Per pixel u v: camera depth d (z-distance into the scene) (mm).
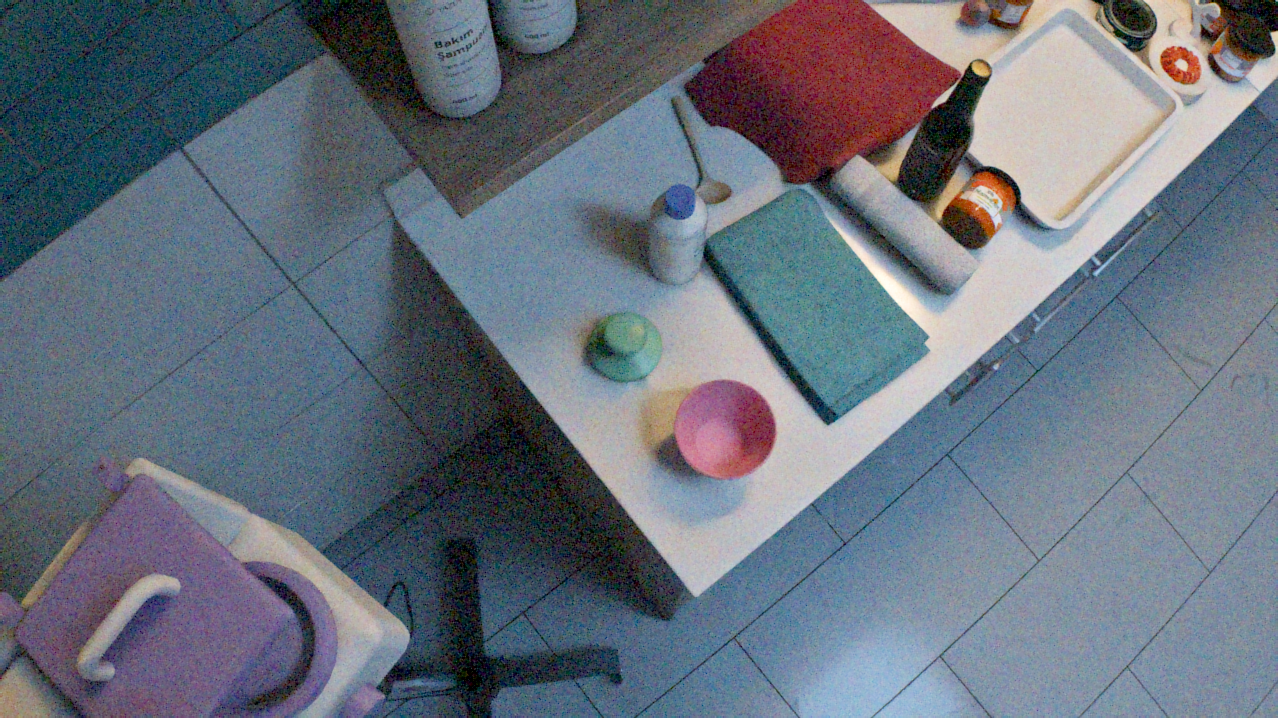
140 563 460
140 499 471
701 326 1011
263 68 746
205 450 1192
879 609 1776
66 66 605
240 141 797
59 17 567
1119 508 1829
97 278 800
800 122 1071
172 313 921
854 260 1015
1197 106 1107
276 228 934
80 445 980
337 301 1131
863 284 1002
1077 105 1100
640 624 1776
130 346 913
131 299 858
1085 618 1757
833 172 1005
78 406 924
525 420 1513
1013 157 1074
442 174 690
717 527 939
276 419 1263
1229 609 1749
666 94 1111
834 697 1723
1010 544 1811
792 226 1025
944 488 1853
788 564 1809
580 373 996
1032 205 1017
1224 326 1960
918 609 1774
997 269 1029
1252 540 1796
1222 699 1688
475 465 1884
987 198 987
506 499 1860
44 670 441
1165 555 1793
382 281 1167
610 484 956
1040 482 1852
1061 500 1838
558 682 1741
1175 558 1790
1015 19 1122
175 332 950
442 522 1846
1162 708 1689
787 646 1757
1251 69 1095
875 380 970
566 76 718
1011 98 1103
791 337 981
